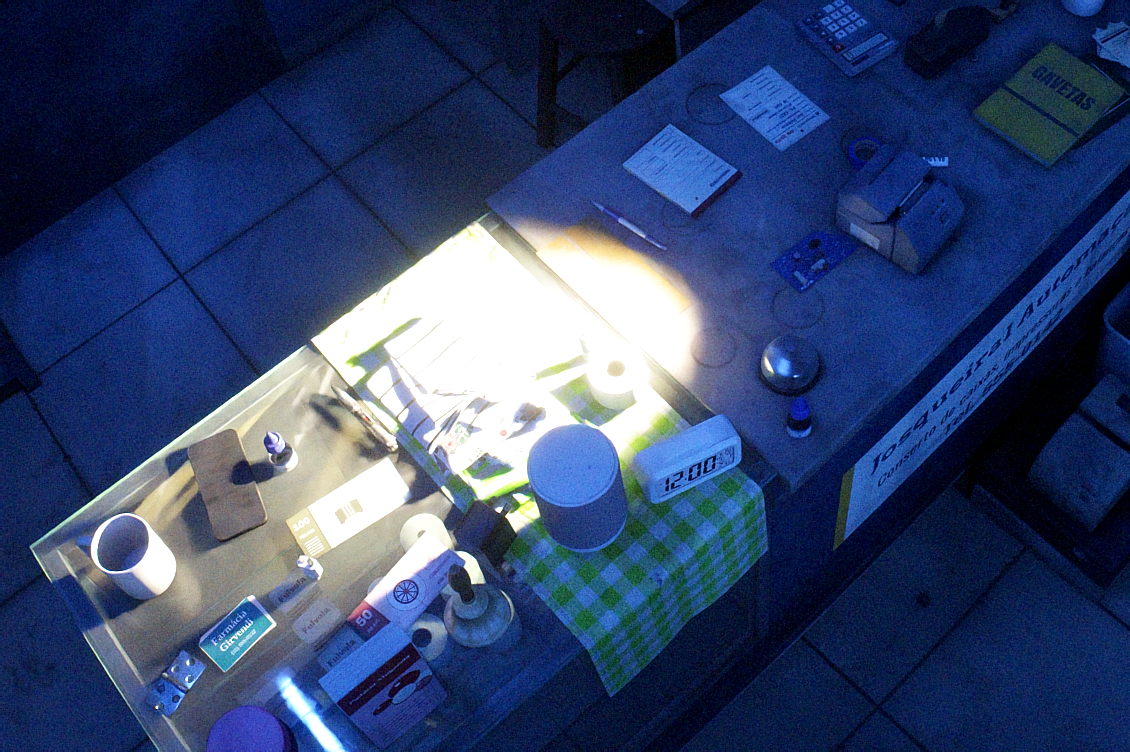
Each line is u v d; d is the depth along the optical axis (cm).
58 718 229.5
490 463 165.7
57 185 319.5
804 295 184.2
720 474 166.0
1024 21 219.3
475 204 314.0
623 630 155.3
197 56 349.0
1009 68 212.2
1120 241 243.9
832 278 186.0
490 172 320.4
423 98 337.1
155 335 289.6
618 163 200.8
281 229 309.7
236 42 352.2
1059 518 239.4
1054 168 198.3
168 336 289.5
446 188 317.3
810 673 237.7
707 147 202.5
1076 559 238.8
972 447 248.5
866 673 237.4
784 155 201.2
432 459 167.9
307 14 338.8
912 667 237.9
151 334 289.8
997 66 212.6
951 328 180.0
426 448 167.4
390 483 165.6
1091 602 245.0
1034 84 207.3
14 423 273.6
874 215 182.8
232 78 343.2
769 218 193.3
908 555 253.2
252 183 319.2
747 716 232.5
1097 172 197.5
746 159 200.8
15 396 278.3
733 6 268.8
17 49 352.6
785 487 167.1
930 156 200.4
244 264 302.9
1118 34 213.4
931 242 182.7
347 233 308.7
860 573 240.0
